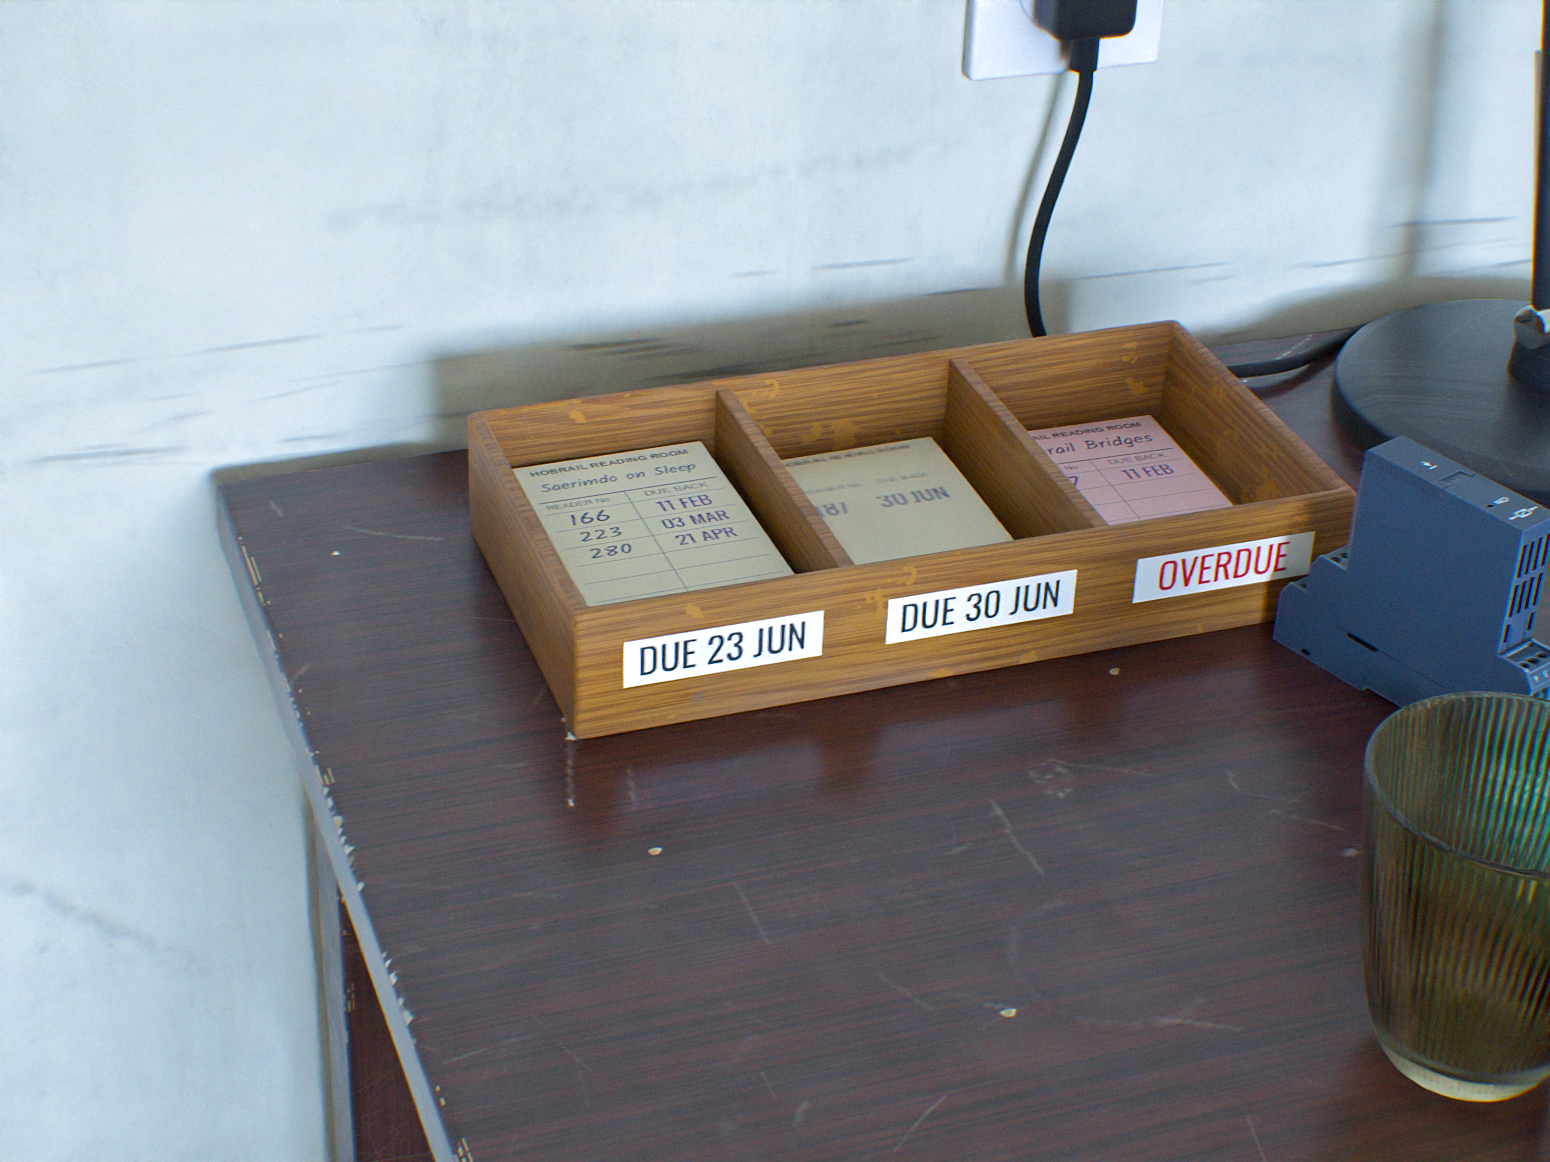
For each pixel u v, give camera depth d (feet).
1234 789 2.968
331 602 3.223
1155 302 3.871
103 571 3.528
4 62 3.145
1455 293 4.047
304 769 3.039
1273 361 3.773
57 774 3.662
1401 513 3.003
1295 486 3.304
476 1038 2.586
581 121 3.429
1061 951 2.725
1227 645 3.211
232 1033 3.989
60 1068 3.916
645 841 2.854
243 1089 4.050
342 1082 3.793
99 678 3.608
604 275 3.552
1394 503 3.007
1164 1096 2.551
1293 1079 2.576
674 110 3.464
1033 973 2.695
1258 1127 2.519
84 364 3.371
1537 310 3.596
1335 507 3.197
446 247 3.456
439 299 3.490
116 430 3.432
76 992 3.857
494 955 2.690
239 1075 4.034
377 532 3.362
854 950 2.715
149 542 3.529
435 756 2.969
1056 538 3.087
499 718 3.034
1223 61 3.702
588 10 3.355
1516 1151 2.503
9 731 3.603
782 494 3.185
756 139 3.525
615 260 3.546
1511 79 3.880
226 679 3.675
